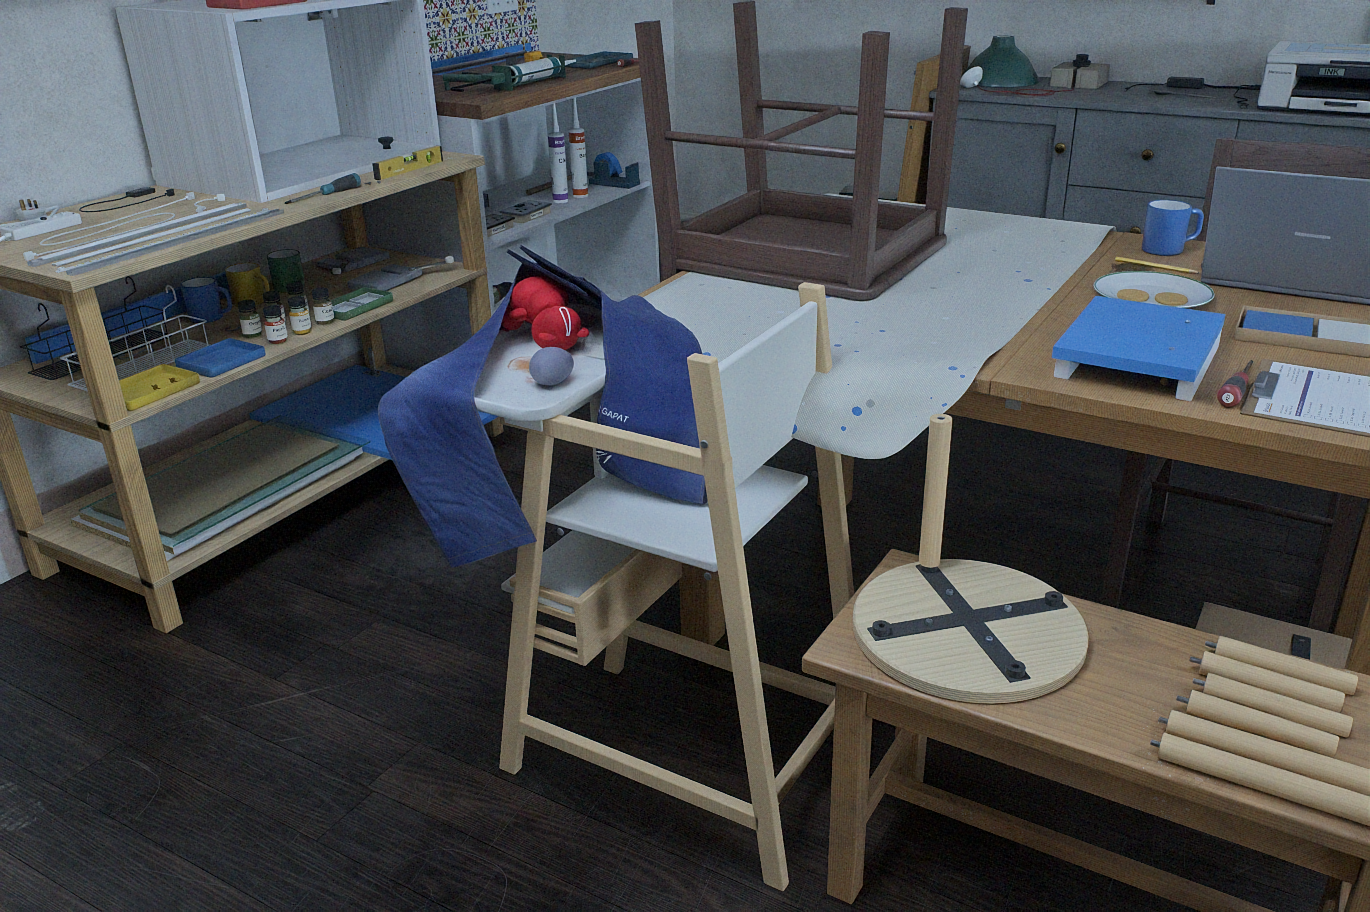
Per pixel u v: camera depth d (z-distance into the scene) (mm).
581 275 4197
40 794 2062
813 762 2089
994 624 1651
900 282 2166
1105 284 2090
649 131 2169
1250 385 1705
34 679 2362
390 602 2584
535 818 1980
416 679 2332
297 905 1824
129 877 1885
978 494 2972
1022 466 3106
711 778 2058
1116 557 2432
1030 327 1941
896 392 1762
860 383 1775
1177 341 1726
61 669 2390
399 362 3574
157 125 2691
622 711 2228
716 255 2211
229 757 2137
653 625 2482
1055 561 2677
